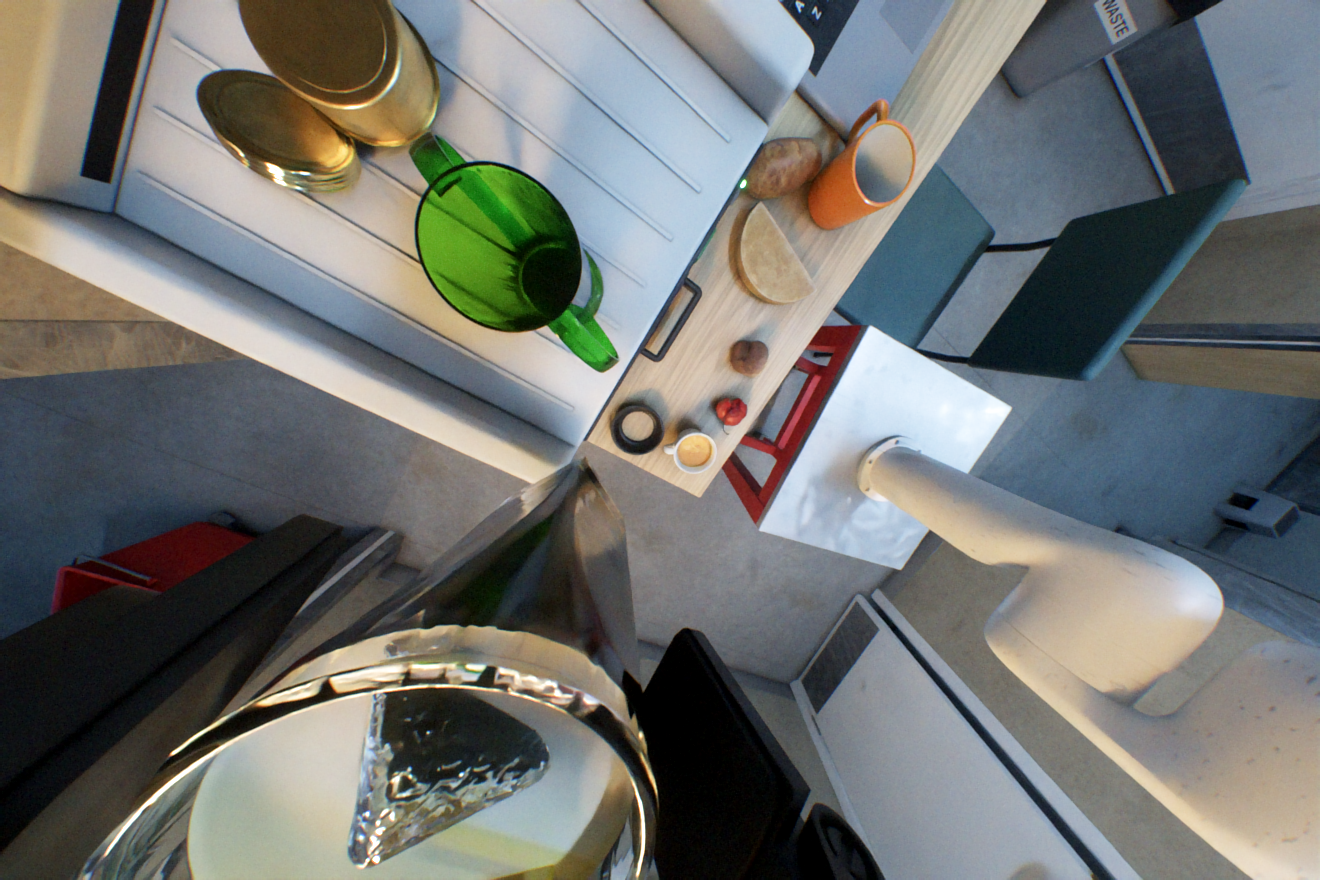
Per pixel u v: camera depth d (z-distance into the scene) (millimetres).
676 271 233
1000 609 306
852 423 478
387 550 1116
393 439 1086
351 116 151
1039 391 1509
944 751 1157
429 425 205
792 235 407
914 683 1327
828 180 346
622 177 209
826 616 1757
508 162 197
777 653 1787
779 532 520
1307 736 164
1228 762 182
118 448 954
